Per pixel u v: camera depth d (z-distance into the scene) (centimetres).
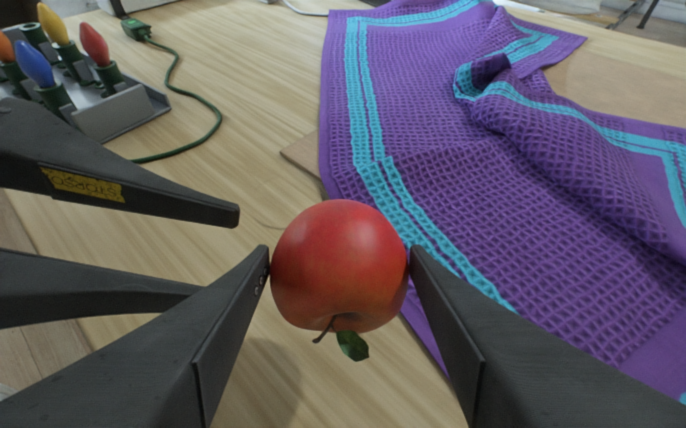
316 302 12.7
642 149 32.1
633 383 6.8
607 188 25.8
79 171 14.3
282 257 13.6
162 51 48.0
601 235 25.2
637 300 22.0
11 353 93.0
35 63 29.8
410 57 46.1
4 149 13.7
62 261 11.6
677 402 6.3
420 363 19.8
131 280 11.9
